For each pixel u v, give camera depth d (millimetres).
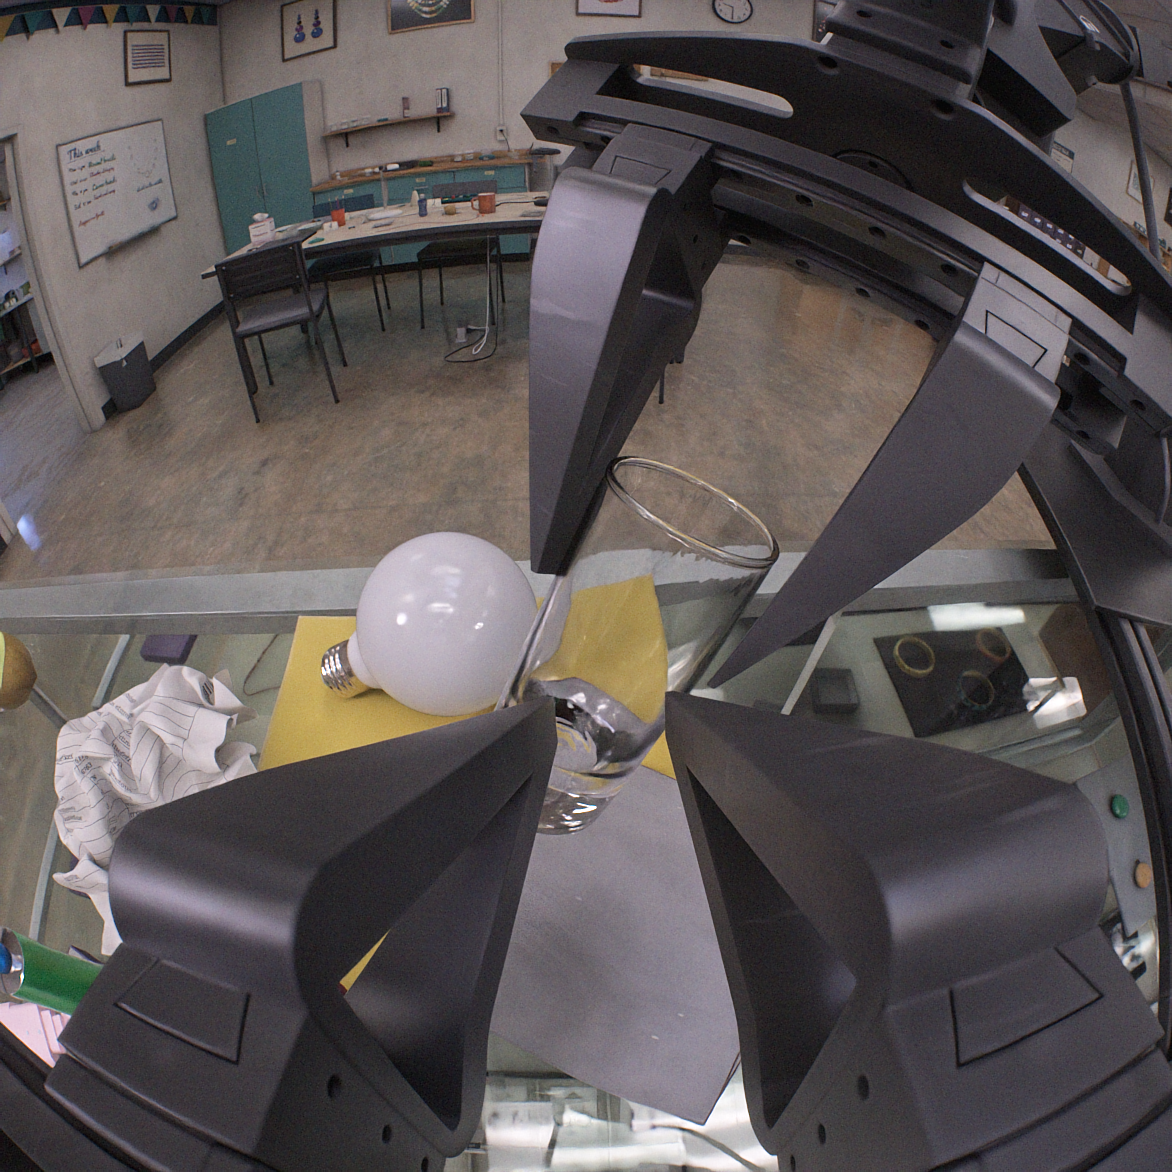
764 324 3157
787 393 2498
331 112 3189
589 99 92
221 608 312
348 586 327
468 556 218
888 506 78
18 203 1281
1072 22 53
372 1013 51
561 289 92
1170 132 1541
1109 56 60
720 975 172
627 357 117
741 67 76
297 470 2032
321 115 3155
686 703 87
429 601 204
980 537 1823
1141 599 263
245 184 3183
